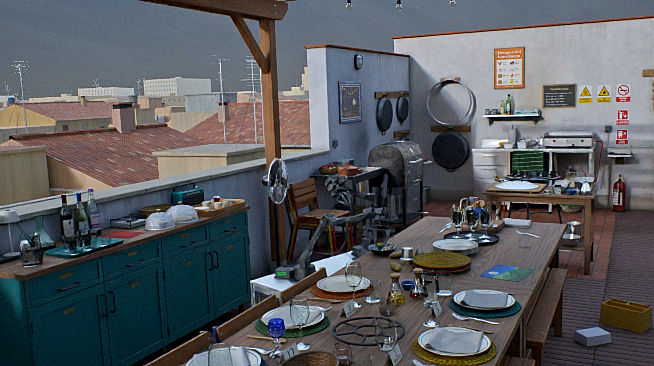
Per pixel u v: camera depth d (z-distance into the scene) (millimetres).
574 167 8721
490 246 3797
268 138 5744
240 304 4806
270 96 5668
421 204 7847
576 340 4137
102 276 3543
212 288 4478
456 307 2719
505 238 3987
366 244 4059
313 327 2551
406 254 3446
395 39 9655
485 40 9029
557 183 5935
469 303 2713
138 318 3823
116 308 3657
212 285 4478
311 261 6420
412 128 9738
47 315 3224
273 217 5845
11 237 3418
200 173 5288
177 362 2313
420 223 4551
